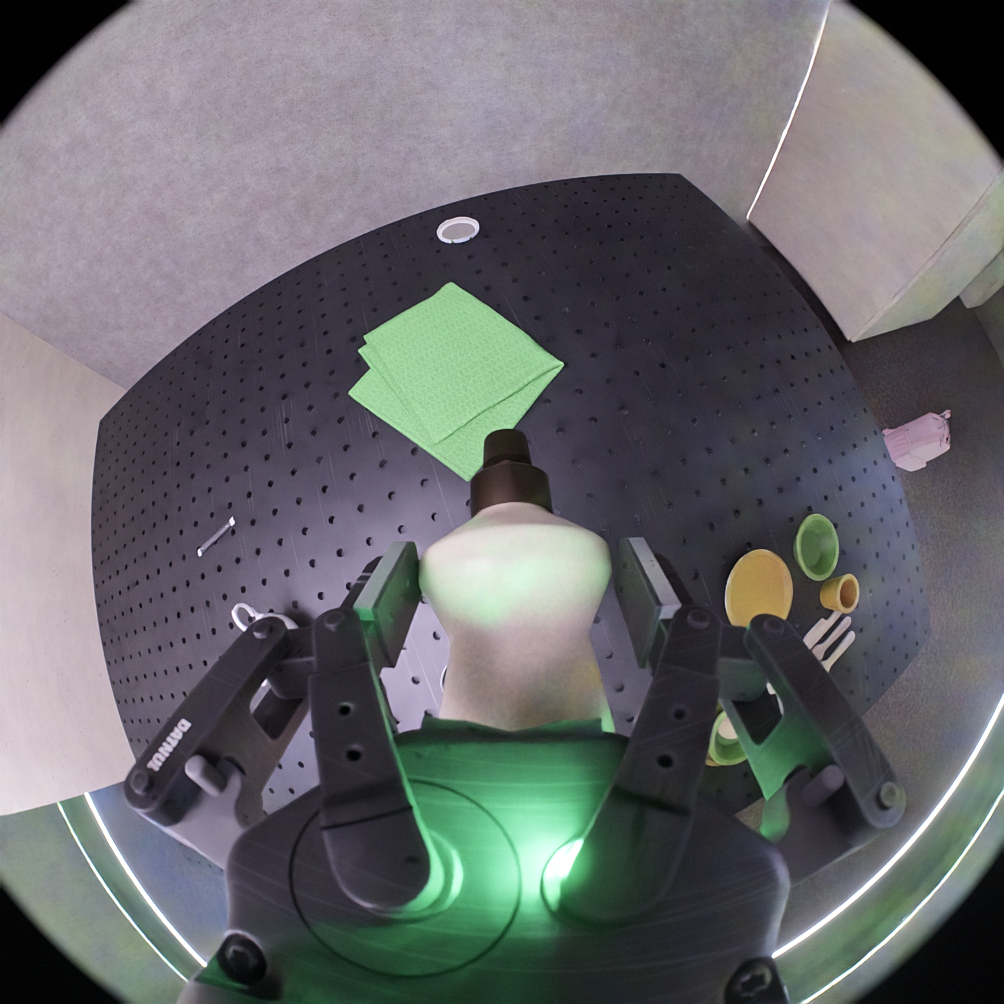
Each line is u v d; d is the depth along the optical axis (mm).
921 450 842
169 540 541
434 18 274
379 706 51
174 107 222
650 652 83
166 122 245
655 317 519
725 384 484
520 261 568
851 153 371
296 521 507
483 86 513
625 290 535
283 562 497
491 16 287
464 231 601
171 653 486
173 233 550
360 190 746
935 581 884
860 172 400
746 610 411
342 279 606
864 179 406
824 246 812
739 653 64
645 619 85
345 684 55
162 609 506
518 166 818
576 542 101
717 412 484
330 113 472
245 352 598
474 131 660
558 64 455
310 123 477
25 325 353
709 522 447
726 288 522
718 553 437
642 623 87
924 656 816
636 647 90
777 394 471
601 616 439
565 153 790
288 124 451
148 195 394
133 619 510
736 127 623
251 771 53
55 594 464
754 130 614
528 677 89
